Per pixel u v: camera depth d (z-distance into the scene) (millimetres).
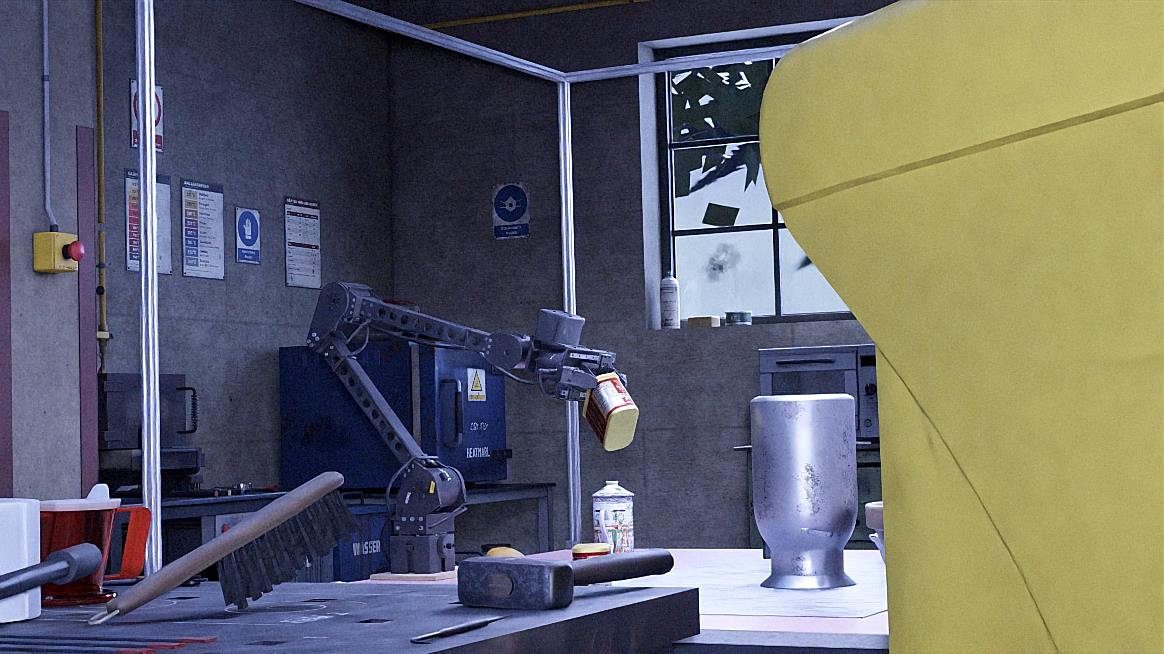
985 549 1381
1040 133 1286
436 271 6884
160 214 5718
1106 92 1203
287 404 6148
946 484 1426
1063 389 1269
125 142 5589
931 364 1412
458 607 1707
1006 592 1358
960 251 1377
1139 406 1199
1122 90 1189
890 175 1458
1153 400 1187
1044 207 1287
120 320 5529
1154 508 1186
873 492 5570
